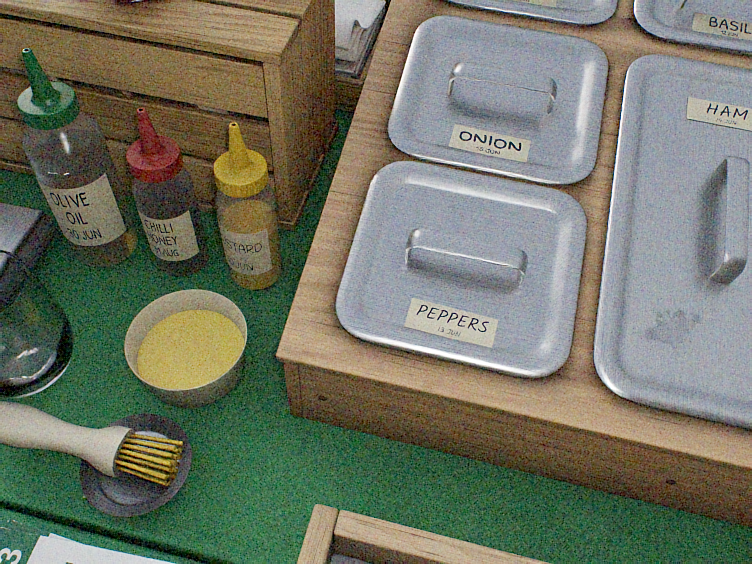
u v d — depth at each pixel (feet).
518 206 1.798
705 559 1.702
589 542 1.715
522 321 1.660
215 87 1.912
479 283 1.705
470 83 1.978
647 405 1.561
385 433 1.838
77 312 2.073
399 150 1.881
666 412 1.562
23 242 2.083
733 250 1.635
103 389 1.918
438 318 1.664
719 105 1.932
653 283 1.700
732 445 1.528
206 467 1.792
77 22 1.844
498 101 1.949
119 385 1.928
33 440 1.692
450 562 1.487
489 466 1.827
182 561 1.652
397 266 1.728
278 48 1.780
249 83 1.873
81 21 1.838
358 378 1.624
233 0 1.912
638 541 1.722
